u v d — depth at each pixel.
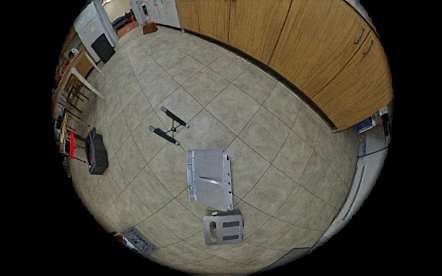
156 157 0.559
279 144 0.618
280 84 0.849
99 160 0.354
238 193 0.480
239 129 0.668
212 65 0.928
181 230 0.307
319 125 0.669
